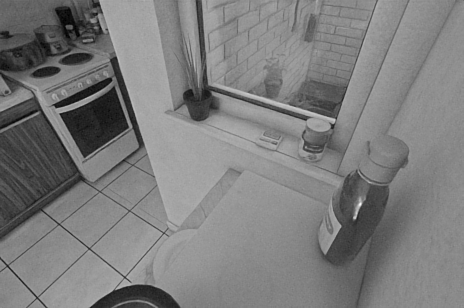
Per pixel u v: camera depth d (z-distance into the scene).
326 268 0.268
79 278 1.520
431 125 0.246
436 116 0.242
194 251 0.282
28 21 1.777
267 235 0.296
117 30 0.849
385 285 0.193
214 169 1.030
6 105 1.418
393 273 0.187
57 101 1.563
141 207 1.892
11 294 1.458
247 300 0.246
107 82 1.811
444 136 0.200
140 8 0.738
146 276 0.671
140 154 2.319
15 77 1.546
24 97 1.479
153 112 1.025
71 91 1.615
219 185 0.898
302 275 0.263
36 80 1.511
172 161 1.183
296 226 0.304
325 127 0.675
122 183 2.066
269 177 0.874
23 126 1.553
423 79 0.384
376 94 0.530
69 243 1.686
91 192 2.000
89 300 1.432
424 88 0.349
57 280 1.513
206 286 0.255
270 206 0.326
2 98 1.438
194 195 1.269
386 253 0.222
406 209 0.217
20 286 1.490
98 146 1.940
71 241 1.696
